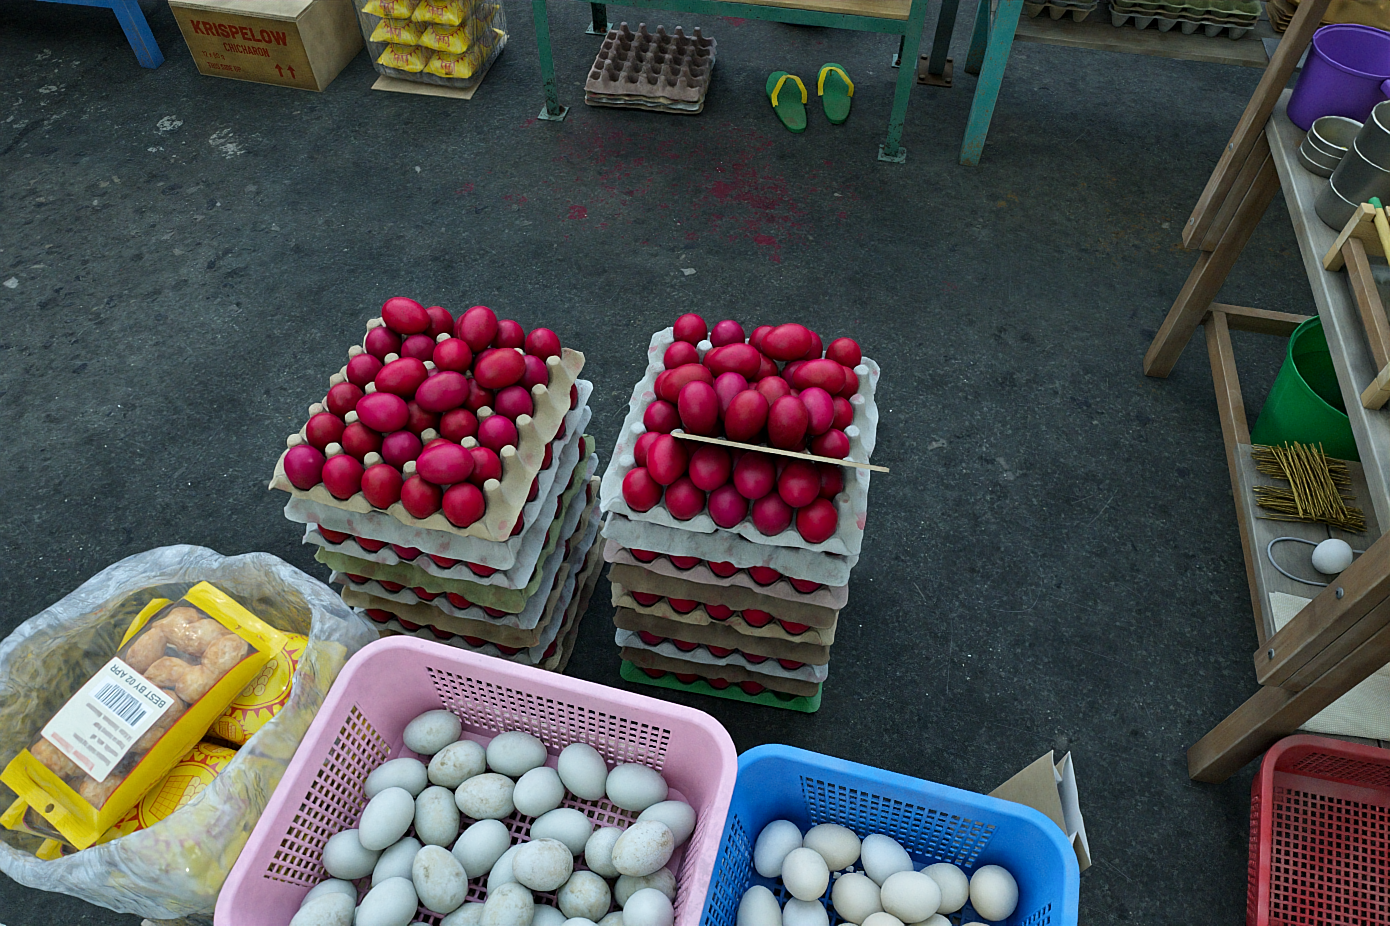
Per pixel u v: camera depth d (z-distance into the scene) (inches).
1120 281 75.00
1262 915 41.74
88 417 66.46
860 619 56.47
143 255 77.31
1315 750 44.05
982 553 59.31
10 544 59.86
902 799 34.38
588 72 94.41
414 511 38.88
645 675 53.20
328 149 86.41
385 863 33.30
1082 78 93.64
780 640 47.64
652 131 87.97
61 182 83.58
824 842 35.55
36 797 32.20
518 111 90.12
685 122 88.87
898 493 62.20
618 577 45.42
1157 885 47.12
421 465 38.12
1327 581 49.45
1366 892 45.46
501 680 35.16
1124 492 62.19
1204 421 65.97
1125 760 51.09
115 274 75.87
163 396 67.67
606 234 78.70
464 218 80.08
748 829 36.08
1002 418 66.18
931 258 76.74
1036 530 60.36
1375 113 43.09
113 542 59.95
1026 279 75.15
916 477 63.01
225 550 59.57
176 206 81.32
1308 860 46.08
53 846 36.19
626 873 31.67
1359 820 46.43
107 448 64.71
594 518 55.19
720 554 41.08
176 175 84.09
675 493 38.50
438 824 34.14
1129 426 65.70
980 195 81.89
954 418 66.19
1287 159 49.07
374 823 33.21
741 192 82.19
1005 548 59.53
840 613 56.72
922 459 63.94
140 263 76.69
